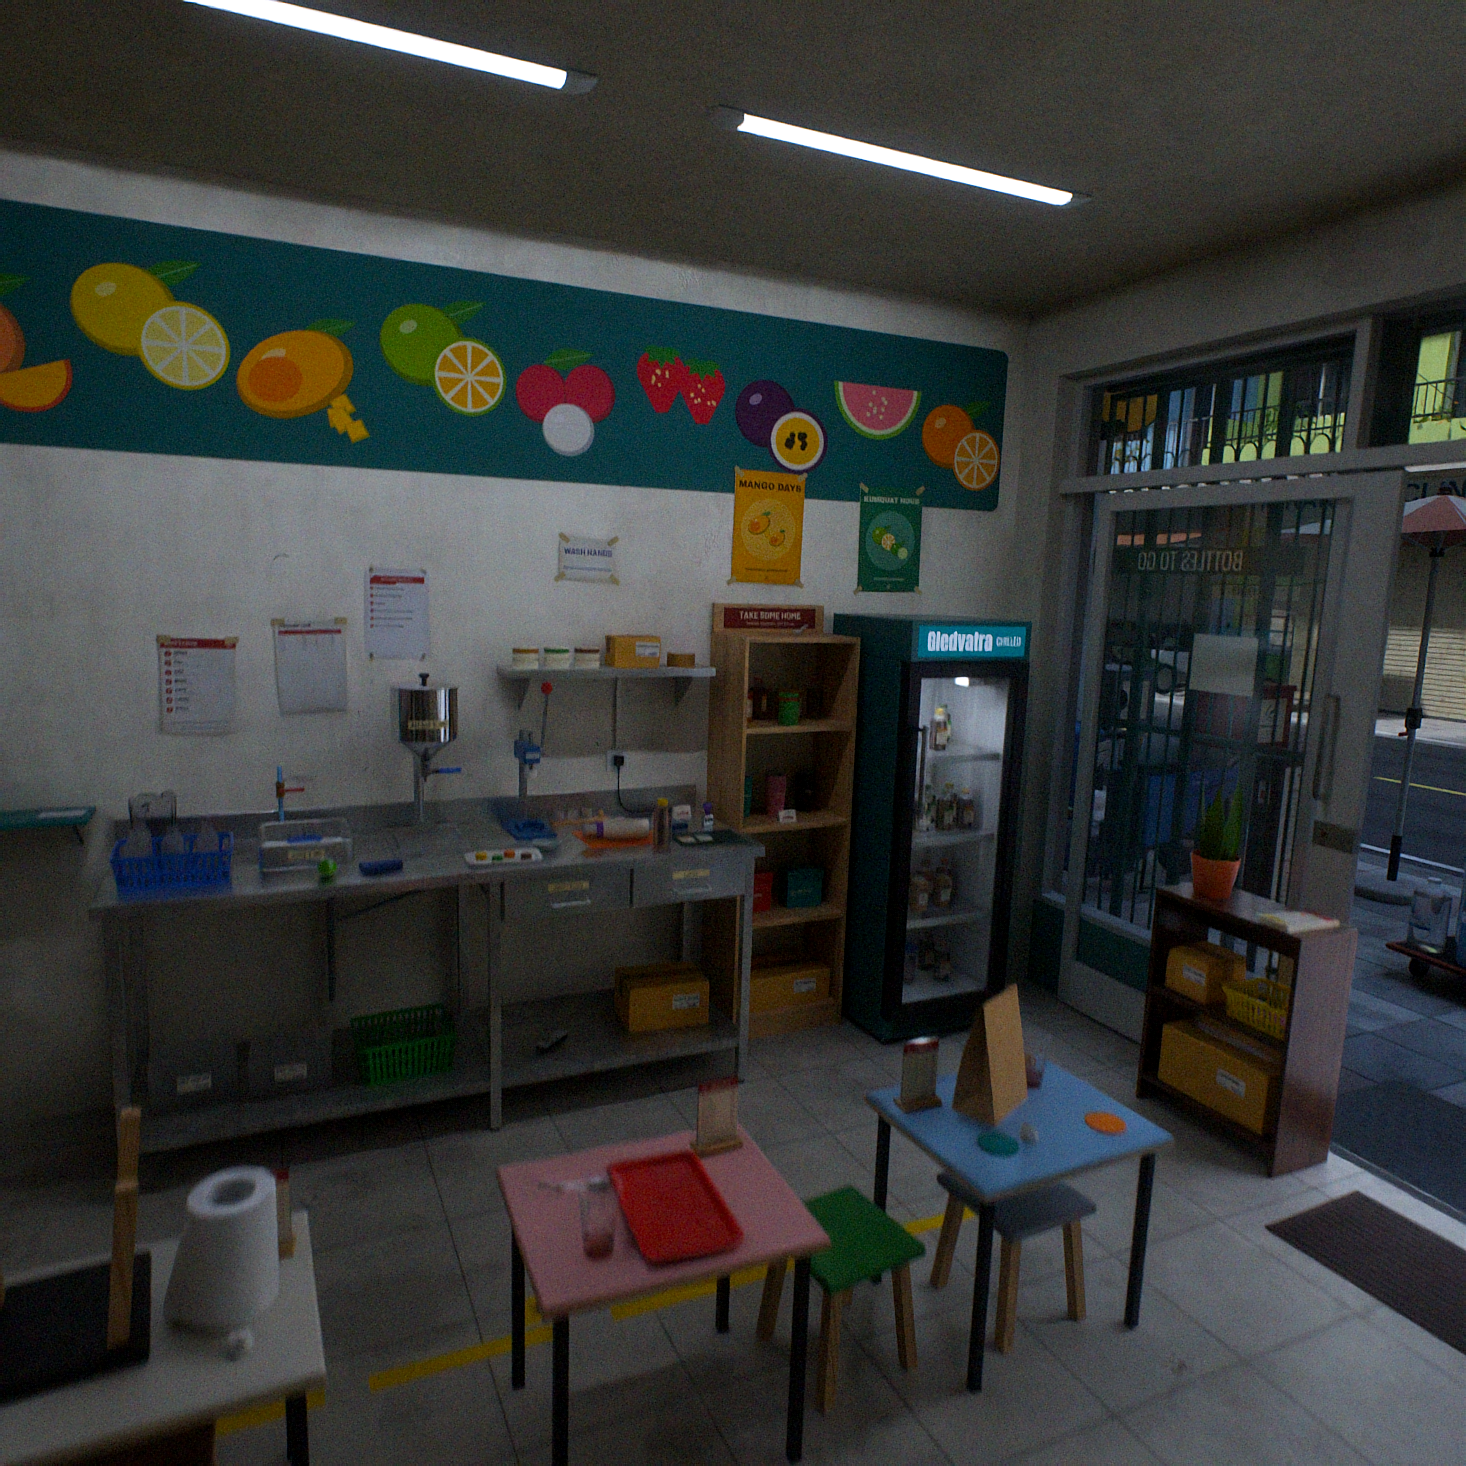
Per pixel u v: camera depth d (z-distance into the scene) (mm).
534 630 3605
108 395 2974
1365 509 3068
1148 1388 2254
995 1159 2239
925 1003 3869
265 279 3094
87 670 3059
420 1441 2059
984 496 4318
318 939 3460
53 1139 3083
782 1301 2489
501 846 3307
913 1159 3120
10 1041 3126
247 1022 3406
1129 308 3794
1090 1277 2611
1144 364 3855
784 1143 3186
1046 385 4203
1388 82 2256
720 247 3530
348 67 2335
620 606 3723
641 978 3609
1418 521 5287
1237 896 3352
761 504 3889
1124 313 3817
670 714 3872
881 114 2487
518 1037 3477
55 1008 3163
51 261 2869
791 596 4010
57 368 2913
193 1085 2970
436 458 3378
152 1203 2792
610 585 3695
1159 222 3158
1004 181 2832
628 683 3783
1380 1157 3205
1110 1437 2121
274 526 3209
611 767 3792
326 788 3396
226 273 3049
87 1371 1557
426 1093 3091
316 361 3186
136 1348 1593
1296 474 3269
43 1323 1639
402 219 3226
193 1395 1539
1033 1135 2304
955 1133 2339
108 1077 3255
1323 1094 3114
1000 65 2235
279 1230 1864
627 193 3056
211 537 3141
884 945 3822
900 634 3647
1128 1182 3034
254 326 3101
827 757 4035
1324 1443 2122
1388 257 2931
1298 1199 2976
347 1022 3544
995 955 3981
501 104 2497
